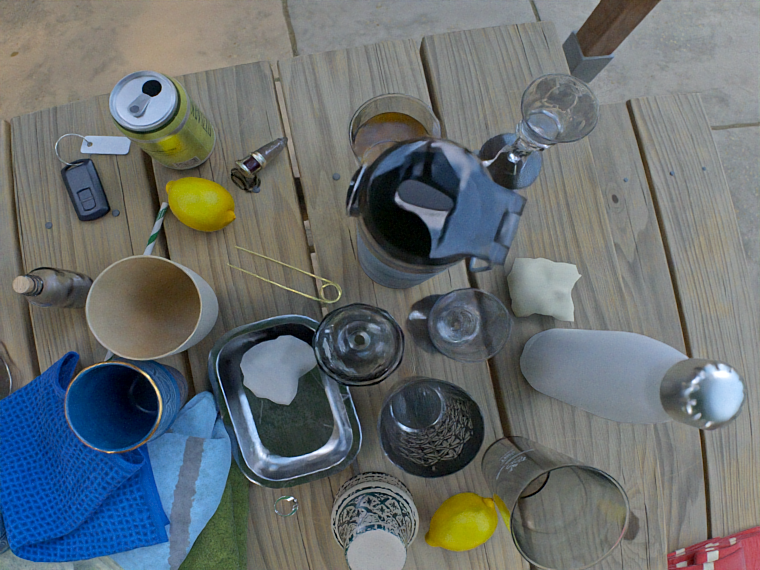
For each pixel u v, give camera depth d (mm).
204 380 539
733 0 1342
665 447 833
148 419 518
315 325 521
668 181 858
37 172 551
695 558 776
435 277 547
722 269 850
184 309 537
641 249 852
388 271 374
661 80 1324
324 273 546
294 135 555
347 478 534
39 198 550
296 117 556
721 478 829
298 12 1329
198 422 504
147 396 530
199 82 557
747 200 1306
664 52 1330
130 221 548
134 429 490
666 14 1337
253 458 524
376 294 545
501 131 556
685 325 847
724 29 1336
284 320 521
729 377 278
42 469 491
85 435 439
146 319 521
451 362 542
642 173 859
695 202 856
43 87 1318
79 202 537
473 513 487
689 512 826
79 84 1318
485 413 539
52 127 554
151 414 527
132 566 480
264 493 533
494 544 531
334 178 550
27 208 549
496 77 559
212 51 1322
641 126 863
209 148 530
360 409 538
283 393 505
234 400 528
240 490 517
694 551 799
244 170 527
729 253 851
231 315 543
